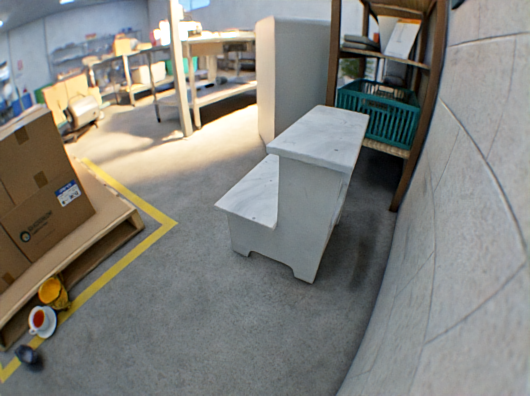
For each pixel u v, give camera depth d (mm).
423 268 368
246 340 583
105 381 404
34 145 515
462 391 82
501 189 166
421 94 1119
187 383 458
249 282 753
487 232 178
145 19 6162
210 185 1222
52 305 491
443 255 295
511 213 135
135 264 794
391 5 1035
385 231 922
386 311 482
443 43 511
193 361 518
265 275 776
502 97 171
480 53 233
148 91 3855
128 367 465
